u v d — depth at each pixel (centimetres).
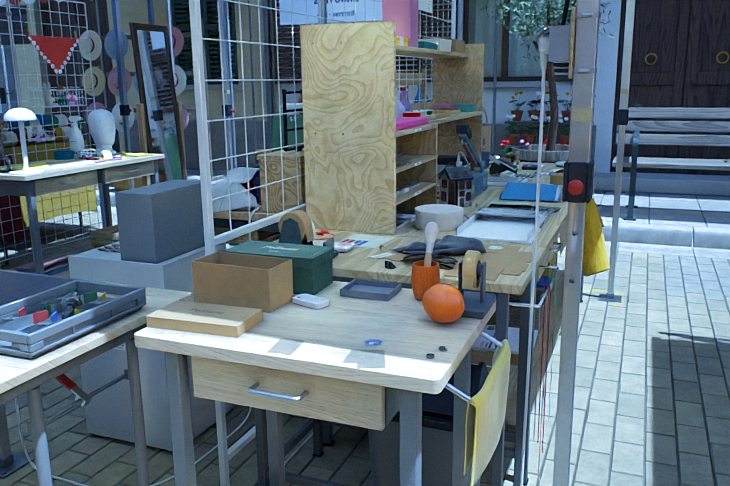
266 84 810.4
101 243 431.8
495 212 222.8
